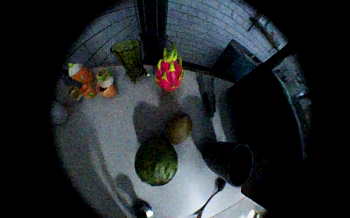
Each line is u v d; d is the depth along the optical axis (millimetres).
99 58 351
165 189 149
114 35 399
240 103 236
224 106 284
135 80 225
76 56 182
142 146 115
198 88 278
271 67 116
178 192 153
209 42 1035
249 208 860
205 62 1520
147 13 236
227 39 914
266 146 134
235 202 165
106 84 145
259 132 161
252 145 177
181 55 1359
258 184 123
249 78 189
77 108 142
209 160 147
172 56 121
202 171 186
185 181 167
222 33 830
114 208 93
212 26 750
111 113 175
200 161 195
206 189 169
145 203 123
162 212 122
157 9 220
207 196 162
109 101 182
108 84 148
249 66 993
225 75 1339
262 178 120
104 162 131
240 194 180
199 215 128
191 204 145
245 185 161
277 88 110
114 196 107
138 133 180
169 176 92
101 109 168
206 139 221
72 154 102
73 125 125
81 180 89
